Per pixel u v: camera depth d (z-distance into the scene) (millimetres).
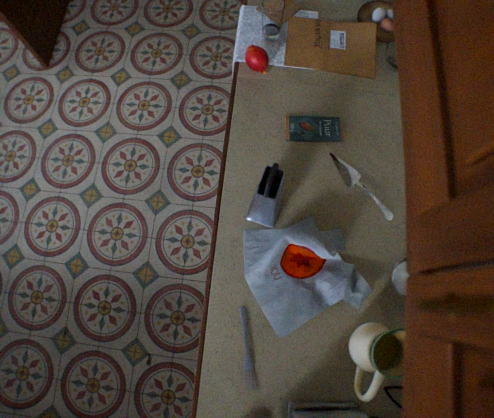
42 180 1867
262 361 801
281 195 825
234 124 961
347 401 743
